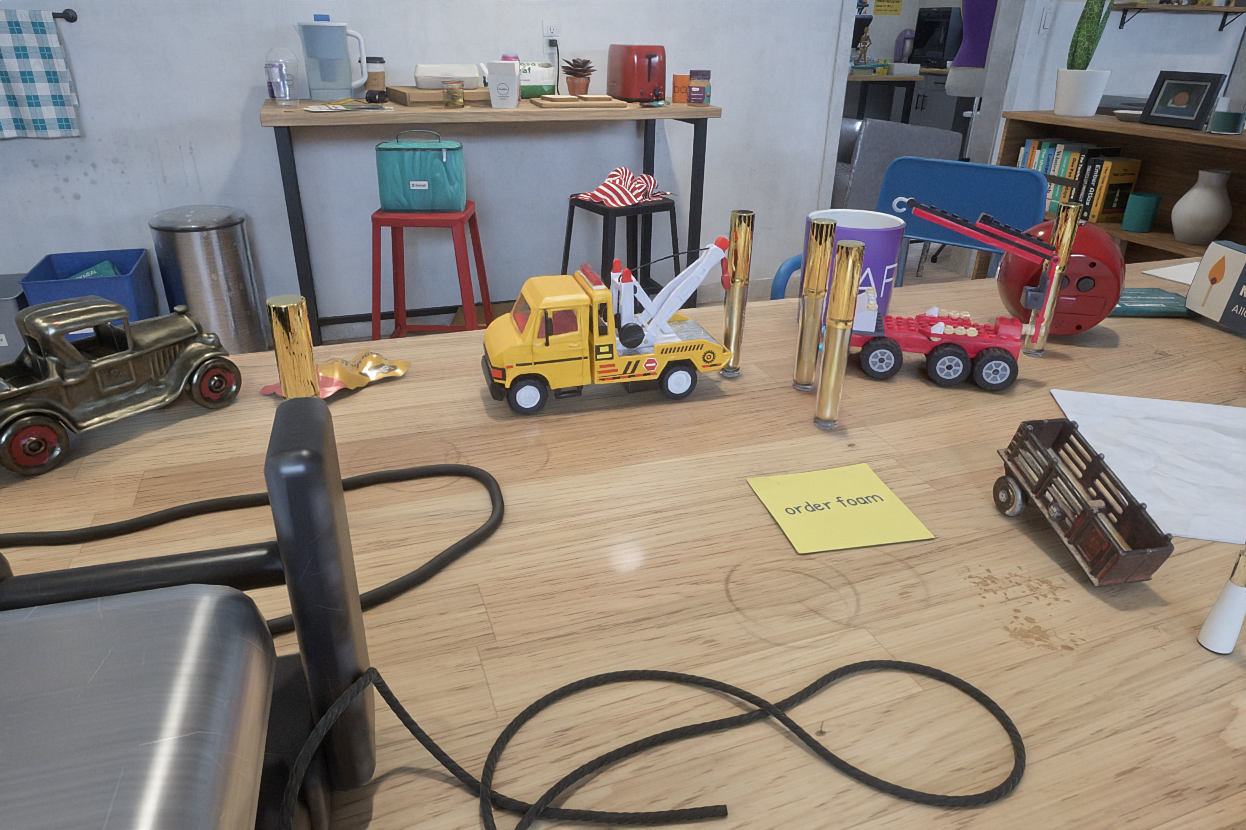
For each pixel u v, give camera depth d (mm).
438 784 278
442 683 320
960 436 526
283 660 275
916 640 348
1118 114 2344
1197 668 335
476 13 2934
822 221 538
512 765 285
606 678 320
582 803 272
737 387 592
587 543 409
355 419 534
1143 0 3545
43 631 185
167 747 158
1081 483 416
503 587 376
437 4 2879
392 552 400
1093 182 2421
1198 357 664
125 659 178
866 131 3632
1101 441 518
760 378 608
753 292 3827
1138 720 309
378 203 3090
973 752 294
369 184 3051
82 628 186
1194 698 320
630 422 536
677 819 265
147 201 2823
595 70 2915
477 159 3149
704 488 460
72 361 470
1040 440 431
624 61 2853
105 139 2706
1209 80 2122
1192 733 303
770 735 299
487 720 304
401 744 293
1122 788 281
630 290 540
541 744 294
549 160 3247
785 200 3694
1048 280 568
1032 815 270
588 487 459
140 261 2734
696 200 2959
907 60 7410
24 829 140
